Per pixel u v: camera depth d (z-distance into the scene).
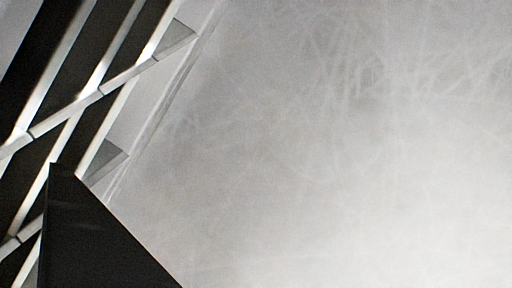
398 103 0.182
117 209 0.195
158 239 0.195
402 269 0.188
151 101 0.179
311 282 0.191
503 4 0.176
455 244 0.185
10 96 0.118
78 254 0.103
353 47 0.181
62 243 0.105
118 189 0.190
